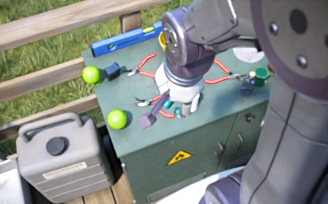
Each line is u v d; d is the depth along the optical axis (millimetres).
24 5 3062
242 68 1173
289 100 202
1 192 1566
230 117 1130
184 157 1273
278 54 170
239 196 325
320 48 140
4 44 1055
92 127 1358
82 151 1297
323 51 139
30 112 2504
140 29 1216
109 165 1582
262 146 261
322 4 130
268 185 271
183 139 1124
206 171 1551
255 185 284
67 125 1357
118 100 1113
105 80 1159
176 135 1048
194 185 511
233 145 1379
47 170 1287
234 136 1305
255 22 181
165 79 473
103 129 1808
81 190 1576
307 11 140
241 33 237
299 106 194
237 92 1119
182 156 1255
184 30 340
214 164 1509
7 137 1523
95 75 1102
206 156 1370
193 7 306
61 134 1336
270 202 271
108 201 1662
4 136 1508
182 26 340
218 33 278
